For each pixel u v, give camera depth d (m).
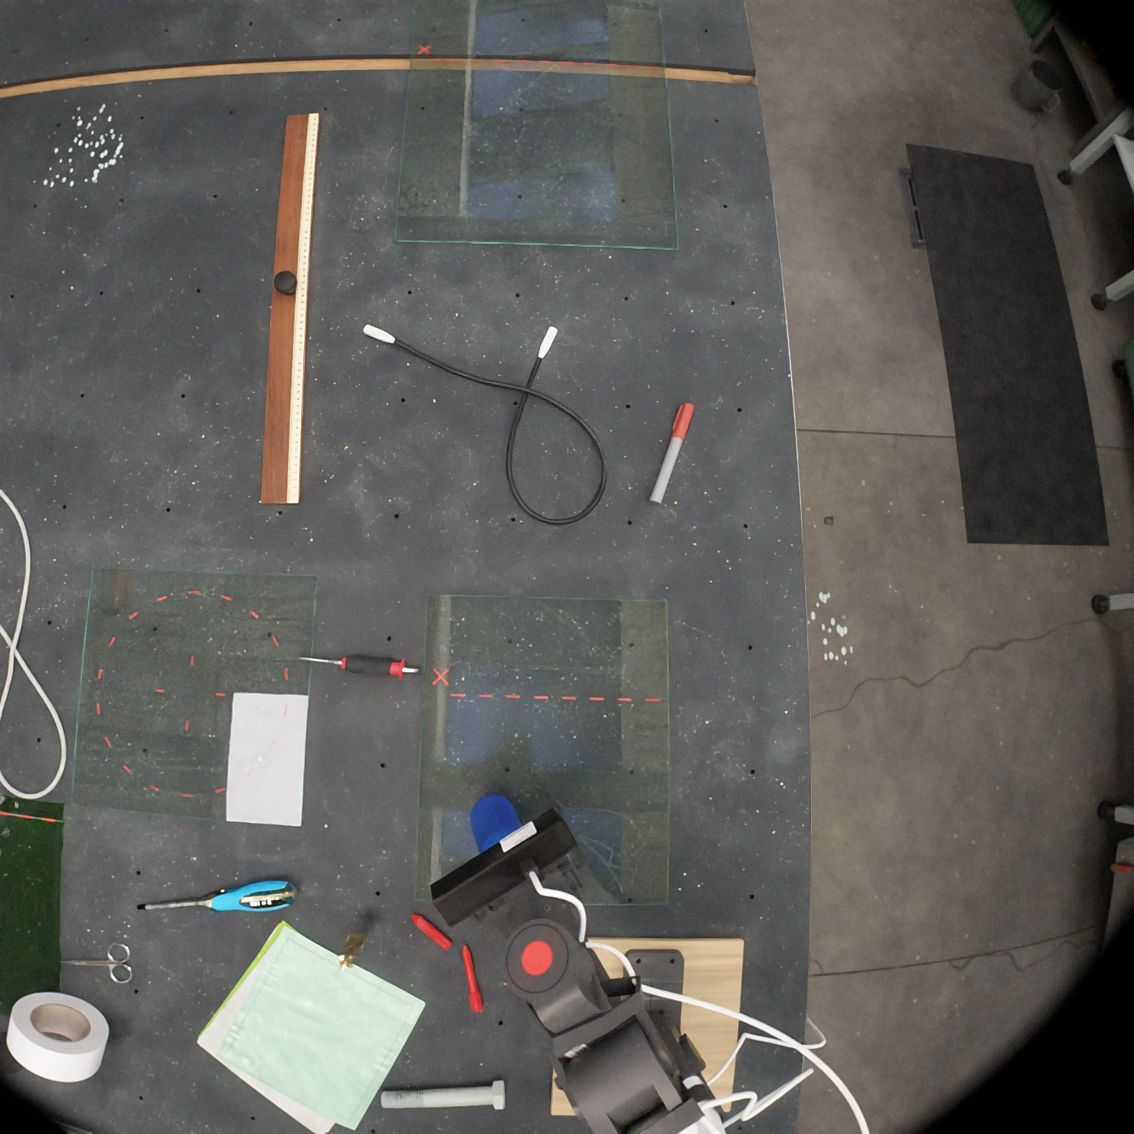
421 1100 0.679
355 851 0.753
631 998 0.453
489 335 0.878
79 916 0.732
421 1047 0.709
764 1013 0.716
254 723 0.781
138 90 0.961
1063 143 1.957
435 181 0.924
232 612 0.806
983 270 1.837
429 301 0.887
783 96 1.959
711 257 0.902
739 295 0.892
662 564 0.819
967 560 1.676
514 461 0.844
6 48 0.989
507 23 0.984
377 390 0.862
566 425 0.854
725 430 0.854
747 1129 0.686
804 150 1.919
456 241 0.900
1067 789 1.556
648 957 0.713
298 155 0.926
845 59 1.997
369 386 0.863
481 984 0.724
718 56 0.974
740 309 0.887
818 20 2.030
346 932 0.735
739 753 0.776
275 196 0.919
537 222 0.911
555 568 0.818
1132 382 1.675
